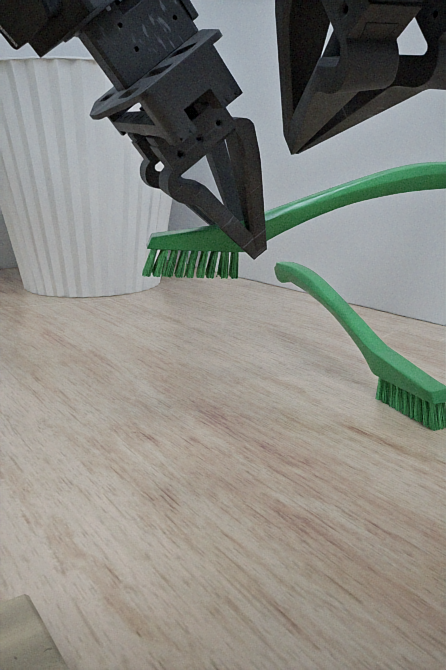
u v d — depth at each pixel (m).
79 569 0.222
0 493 0.275
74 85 0.600
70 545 0.237
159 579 0.217
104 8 0.258
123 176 0.657
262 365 0.456
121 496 0.272
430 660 0.181
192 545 0.237
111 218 0.672
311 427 0.345
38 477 0.289
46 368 0.450
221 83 0.233
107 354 0.484
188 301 0.681
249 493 0.275
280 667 0.178
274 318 0.601
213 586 0.213
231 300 0.686
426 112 0.549
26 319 0.600
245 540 0.240
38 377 0.430
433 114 0.543
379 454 0.312
